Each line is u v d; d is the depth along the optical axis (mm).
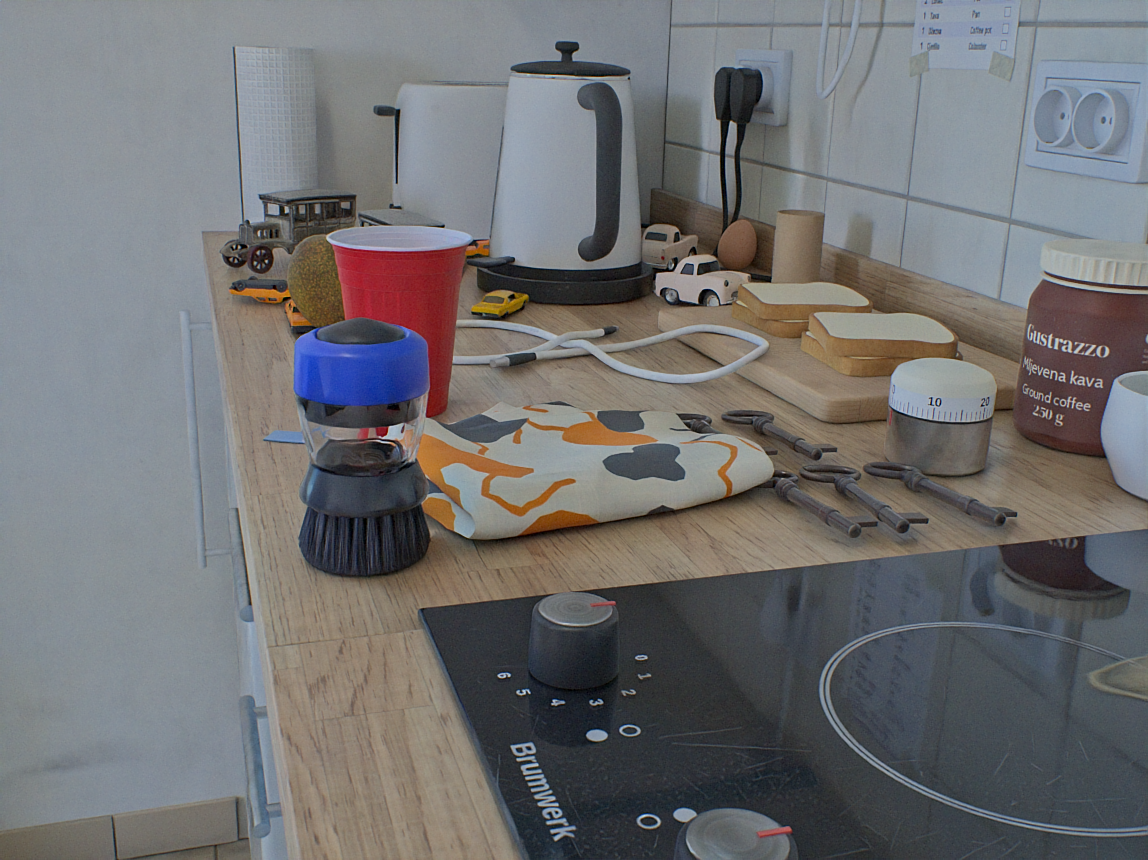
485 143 1406
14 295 1496
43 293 1505
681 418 822
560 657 464
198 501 1555
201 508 1560
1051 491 715
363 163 1575
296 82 1422
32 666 1639
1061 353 769
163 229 1525
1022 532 653
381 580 572
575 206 1164
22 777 1681
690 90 1591
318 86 1530
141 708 1704
